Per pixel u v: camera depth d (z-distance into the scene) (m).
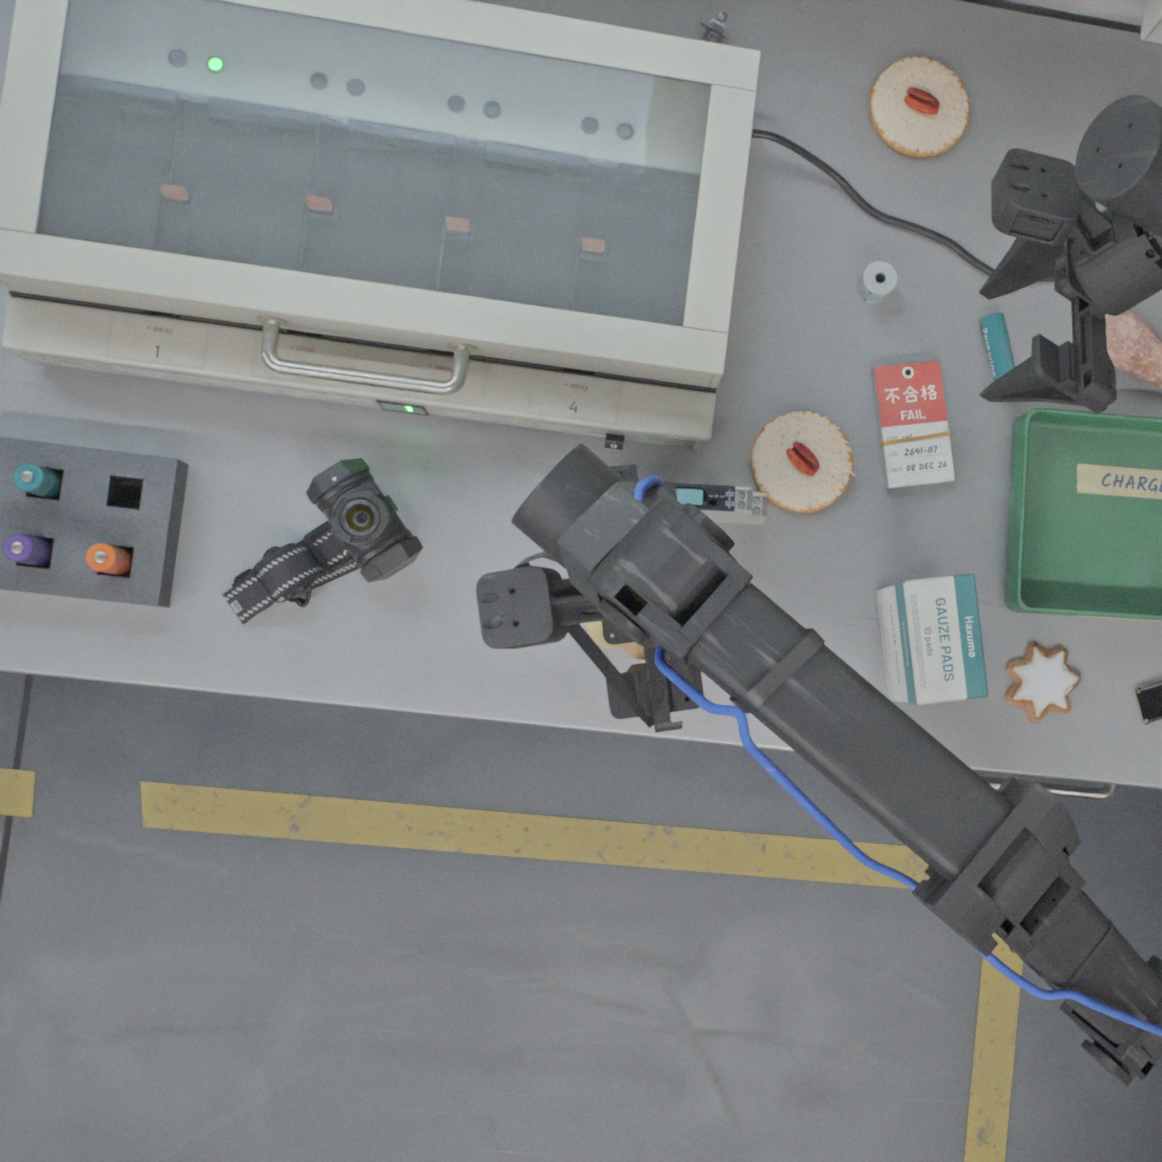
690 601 0.905
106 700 1.889
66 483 1.129
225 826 1.905
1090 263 1.028
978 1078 2.047
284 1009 1.909
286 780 1.920
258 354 1.128
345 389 1.137
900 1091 2.030
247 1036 1.901
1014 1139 2.053
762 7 1.263
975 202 1.286
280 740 1.921
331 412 1.195
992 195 1.005
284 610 1.183
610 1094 1.969
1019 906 0.951
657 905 1.988
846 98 1.272
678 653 0.890
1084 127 1.304
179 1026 1.888
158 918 1.889
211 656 1.173
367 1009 1.925
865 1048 2.025
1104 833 2.090
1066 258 1.037
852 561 1.257
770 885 2.013
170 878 1.893
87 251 1.057
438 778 1.950
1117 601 1.288
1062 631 1.284
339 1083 1.916
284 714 1.923
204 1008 1.894
